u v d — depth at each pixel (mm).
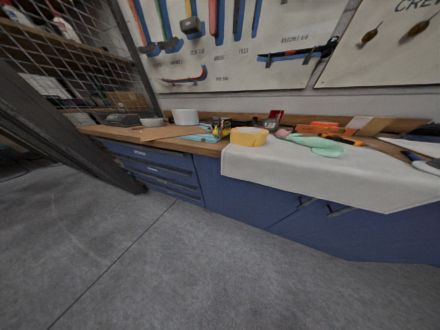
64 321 443
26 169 1386
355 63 422
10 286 527
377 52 389
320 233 468
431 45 347
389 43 369
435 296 511
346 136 421
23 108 425
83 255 637
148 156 544
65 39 480
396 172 188
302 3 374
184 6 476
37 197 1027
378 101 480
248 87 601
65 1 610
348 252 500
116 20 580
